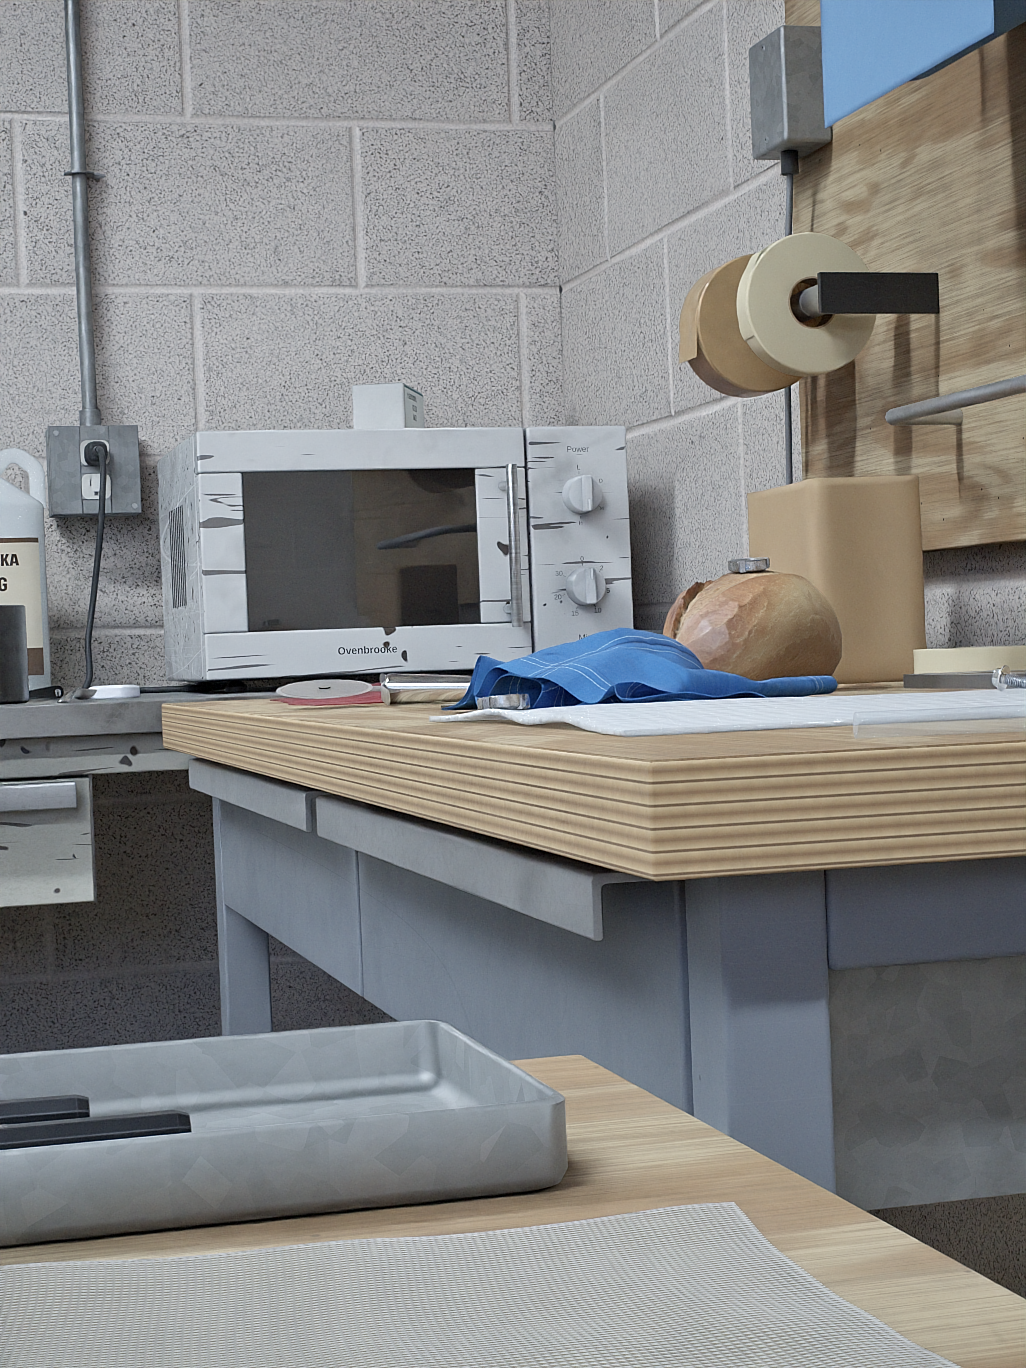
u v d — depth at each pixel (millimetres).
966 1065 832
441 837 1034
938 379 1819
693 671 1260
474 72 2869
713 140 2357
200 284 2781
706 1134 547
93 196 2746
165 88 2768
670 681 1248
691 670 1260
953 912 786
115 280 2754
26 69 2725
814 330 1838
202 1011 2786
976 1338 382
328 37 2820
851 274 1792
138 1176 471
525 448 2450
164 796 2775
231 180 2790
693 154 2415
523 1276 427
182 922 2779
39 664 2533
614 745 833
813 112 1990
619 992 876
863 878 778
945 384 1807
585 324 2803
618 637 1297
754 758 730
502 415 2881
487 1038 1074
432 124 2858
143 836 2766
